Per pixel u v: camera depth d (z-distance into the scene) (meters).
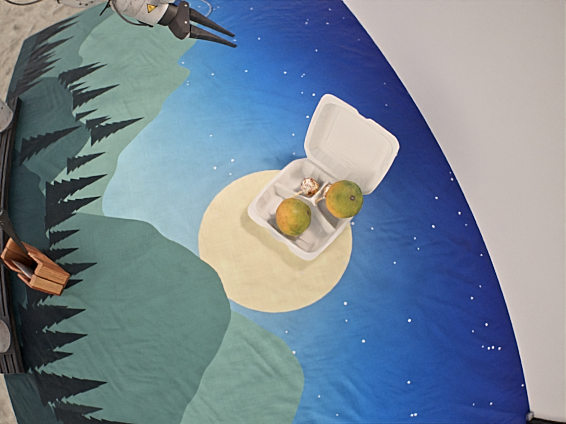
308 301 0.724
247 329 0.703
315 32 1.015
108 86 0.951
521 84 0.493
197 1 1.098
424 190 0.813
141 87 0.942
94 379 0.651
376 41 0.989
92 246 0.768
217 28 0.729
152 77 0.955
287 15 1.050
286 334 0.699
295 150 0.853
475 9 0.522
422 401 0.632
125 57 0.997
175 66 0.968
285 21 1.037
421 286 0.729
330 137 0.765
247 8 1.069
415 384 0.648
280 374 0.667
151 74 0.960
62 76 0.986
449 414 0.614
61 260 0.755
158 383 0.656
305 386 0.657
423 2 0.676
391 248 0.762
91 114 0.913
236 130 0.876
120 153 0.860
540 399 0.552
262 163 0.841
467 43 0.598
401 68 0.912
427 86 0.819
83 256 0.759
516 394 0.613
